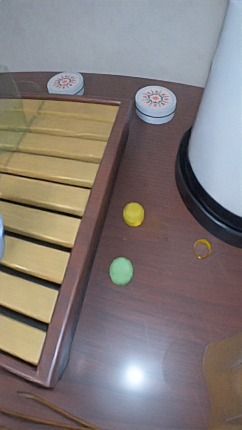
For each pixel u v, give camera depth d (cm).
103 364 20.5
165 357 20.5
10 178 26.0
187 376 19.5
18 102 33.5
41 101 33.0
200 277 24.1
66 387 19.6
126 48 41.9
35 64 48.5
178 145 30.3
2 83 45.5
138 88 40.9
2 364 16.4
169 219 27.6
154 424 17.7
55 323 17.9
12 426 17.7
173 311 22.6
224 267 24.4
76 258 20.6
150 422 17.8
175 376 19.6
